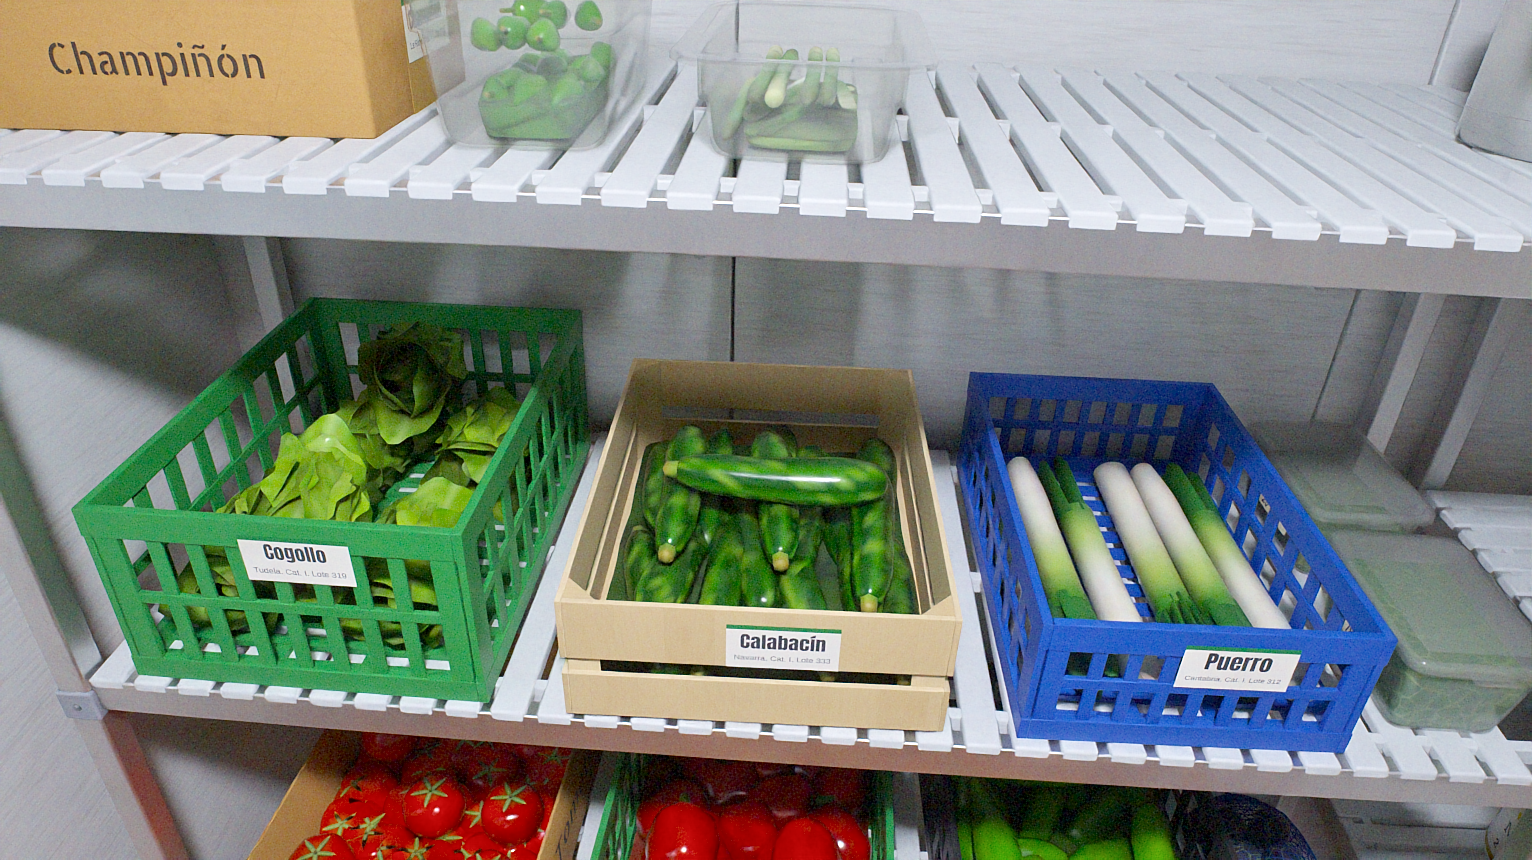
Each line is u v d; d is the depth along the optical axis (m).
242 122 0.646
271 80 0.631
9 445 0.716
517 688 0.813
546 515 1.021
